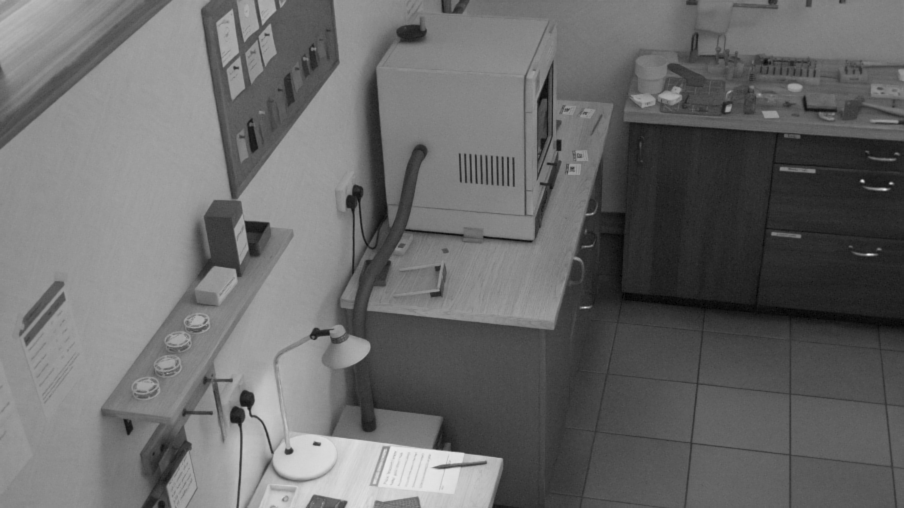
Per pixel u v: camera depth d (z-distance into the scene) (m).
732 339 4.610
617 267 5.056
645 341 4.619
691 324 4.700
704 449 4.098
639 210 4.534
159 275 2.378
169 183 2.382
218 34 2.512
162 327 2.395
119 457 2.285
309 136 3.160
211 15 2.472
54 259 1.992
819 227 4.404
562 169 4.046
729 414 4.245
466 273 3.538
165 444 2.436
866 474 3.967
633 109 4.296
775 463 4.028
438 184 3.614
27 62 1.958
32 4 2.182
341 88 3.382
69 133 2.000
